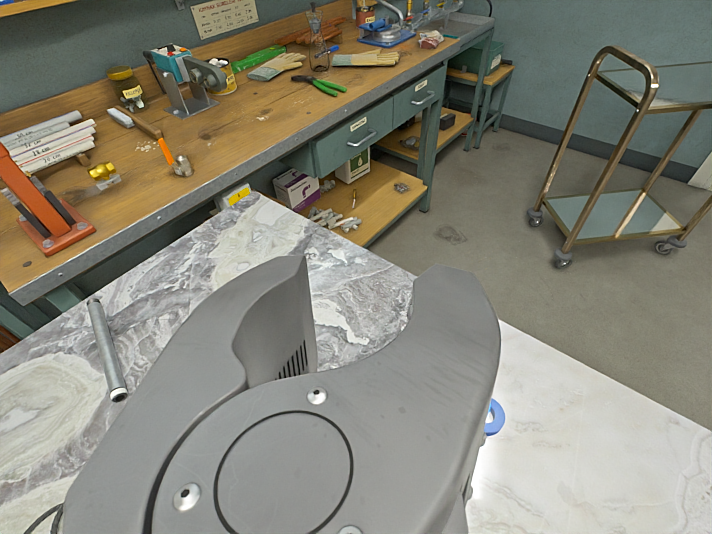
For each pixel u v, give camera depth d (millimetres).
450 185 2341
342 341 614
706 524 430
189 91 1268
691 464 472
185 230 1626
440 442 66
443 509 58
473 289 120
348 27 1691
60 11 1001
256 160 980
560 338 1575
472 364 82
